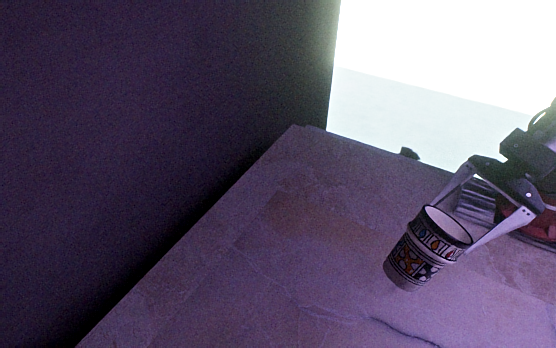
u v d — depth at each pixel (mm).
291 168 1219
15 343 916
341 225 1032
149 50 955
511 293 876
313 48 1891
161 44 984
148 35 935
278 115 1809
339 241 990
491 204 1049
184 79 1114
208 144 1356
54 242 910
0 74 672
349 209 1082
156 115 1064
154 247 1290
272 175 1192
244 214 1064
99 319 1168
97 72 845
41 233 868
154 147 1105
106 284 1137
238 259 944
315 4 1725
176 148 1199
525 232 955
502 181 523
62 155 843
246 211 1073
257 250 966
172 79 1068
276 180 1174
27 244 846
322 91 2250
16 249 826
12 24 660
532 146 459
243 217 1055
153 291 877
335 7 1952
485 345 783
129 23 873
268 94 1634
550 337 797
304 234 1007
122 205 1074
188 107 1178
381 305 851
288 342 786
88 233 997
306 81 1968
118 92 917
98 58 835
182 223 1394
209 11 1103
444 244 476
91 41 805
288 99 1845
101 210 1009
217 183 1520
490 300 862
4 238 792
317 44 1918
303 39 1747
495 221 990
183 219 1390
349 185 1159
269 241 988
